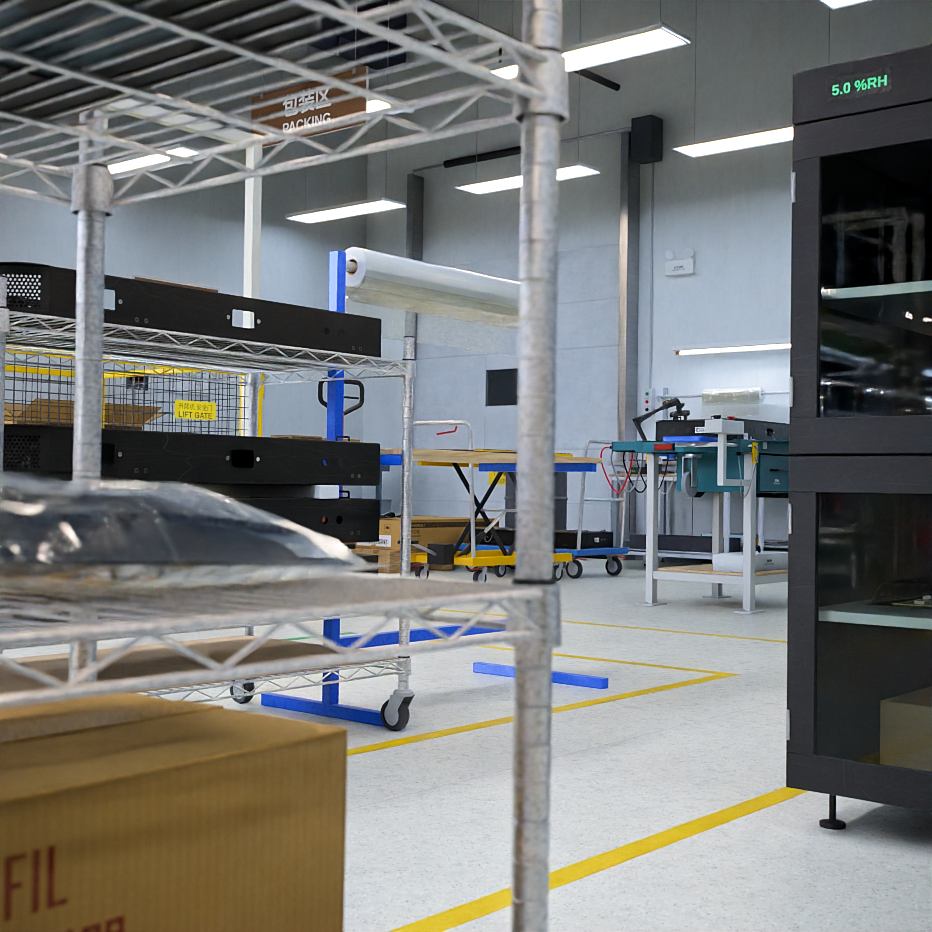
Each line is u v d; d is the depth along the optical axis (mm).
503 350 11727
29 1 777
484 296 3618
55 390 10280
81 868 721
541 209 858
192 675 630
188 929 783
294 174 12231
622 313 10793
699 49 10599
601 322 11057
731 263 10367
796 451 2195
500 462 3835
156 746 823
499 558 7638
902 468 2078
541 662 853
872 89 2124
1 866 681
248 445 2725
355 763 2672
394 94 12768
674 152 10726
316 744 871
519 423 863
